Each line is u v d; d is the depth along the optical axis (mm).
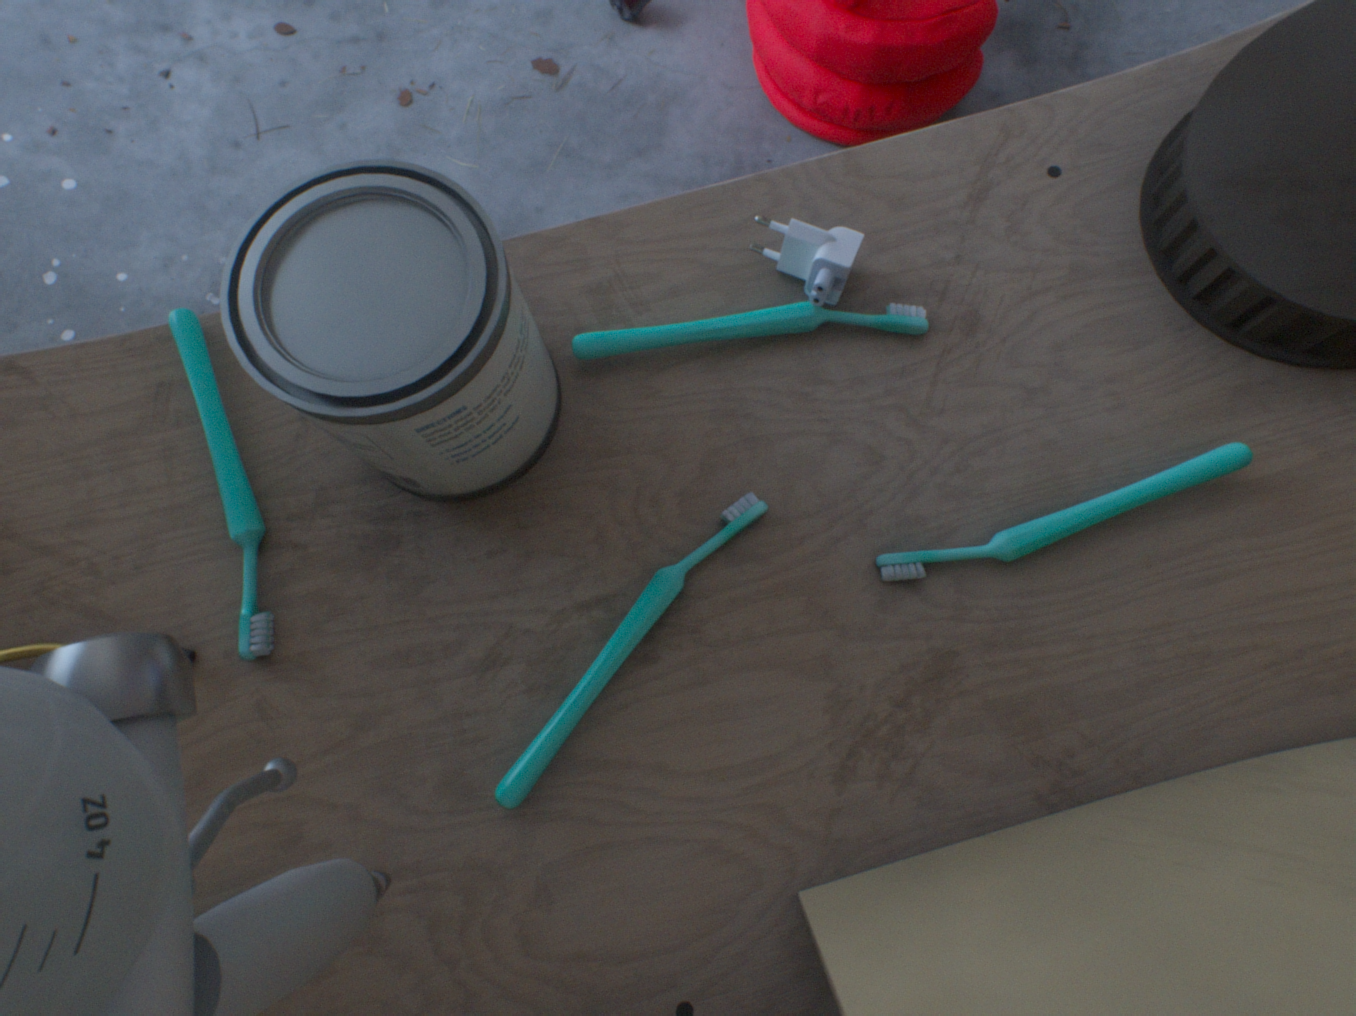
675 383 443
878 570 415
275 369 313
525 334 358
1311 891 295
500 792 374
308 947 264
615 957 373
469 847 386
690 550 420
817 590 413
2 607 419
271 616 412
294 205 330
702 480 429
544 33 1571
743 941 374
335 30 1578
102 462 437
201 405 427
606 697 402
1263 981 261
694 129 1513
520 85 1543
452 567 420
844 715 398
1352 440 428
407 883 383
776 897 378
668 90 1535
